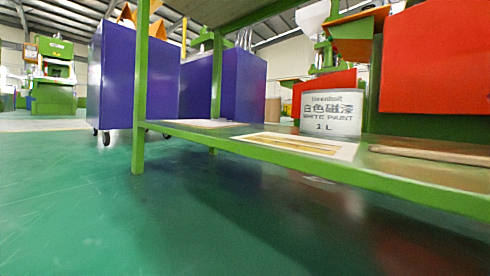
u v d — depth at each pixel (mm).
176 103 1263
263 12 695
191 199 446
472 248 314
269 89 14786
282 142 270
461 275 259
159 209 396
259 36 13994
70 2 9872
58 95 3452
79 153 824
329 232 342
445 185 124
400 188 137
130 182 531
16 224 329
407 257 288
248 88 1269
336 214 404
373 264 272
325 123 377
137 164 588
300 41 12993
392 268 266
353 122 355
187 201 435
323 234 335
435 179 135
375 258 284
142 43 583
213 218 371
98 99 924
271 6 669
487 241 334
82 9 10479
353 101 354
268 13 678
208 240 308
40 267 245
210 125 489
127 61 998
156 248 286
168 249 285
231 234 326
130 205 408
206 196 464
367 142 310
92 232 317
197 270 250
